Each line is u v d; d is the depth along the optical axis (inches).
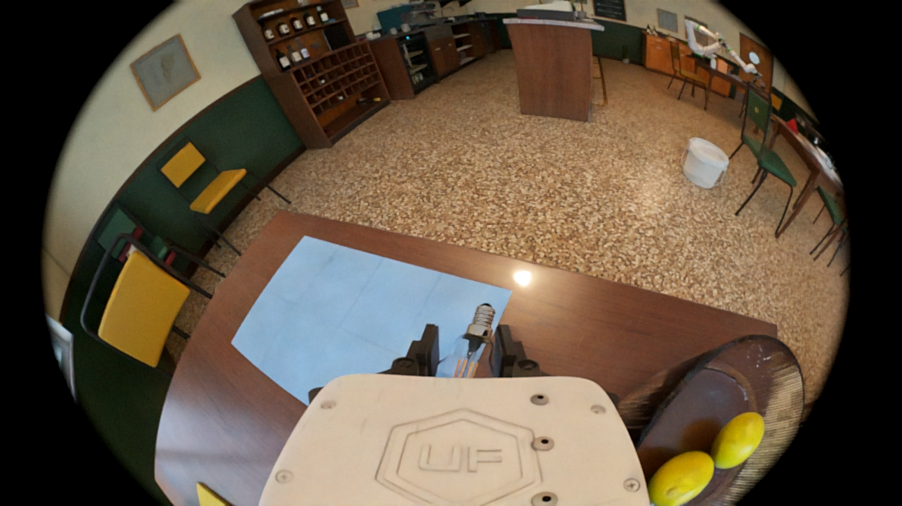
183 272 59.00
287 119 76.65
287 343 11.06
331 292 12.32
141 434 11.80
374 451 2.13
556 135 66.31
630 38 104.06
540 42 50.52
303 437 2.23
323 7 55.48
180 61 28.42
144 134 32.61
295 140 84.00
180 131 43.49
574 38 44.95
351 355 10.29
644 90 86.95
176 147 44.92
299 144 86.37
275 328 11.65
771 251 32.26
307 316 11.76
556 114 71.84
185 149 45.28
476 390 3.27
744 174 46.92
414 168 66.34
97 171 21.68
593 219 47.54
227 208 69.55
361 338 10.69
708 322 7.85
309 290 12.64
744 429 3.04
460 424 2.65
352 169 72.35
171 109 36.82
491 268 11.59
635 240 43.10
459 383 3.44
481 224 51.44
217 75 43.79
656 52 94.54
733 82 46.85
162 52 19.76
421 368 5.01
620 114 71.47
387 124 87.56
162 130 37.77
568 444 2.12
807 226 29.23
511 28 49.11
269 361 10.60
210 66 39.36
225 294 13.75
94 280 9.72
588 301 9.87
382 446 2.22
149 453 9.69
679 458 4.00
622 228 45.13
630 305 9.34
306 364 10.30
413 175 64.55
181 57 27.62
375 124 89.93
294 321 11.71
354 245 13.82
